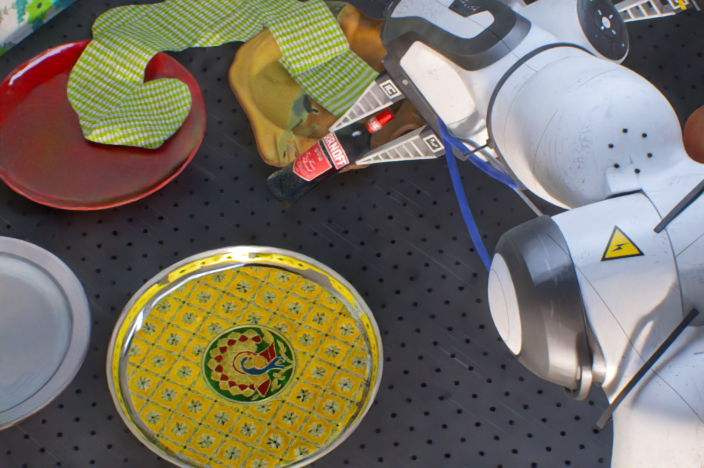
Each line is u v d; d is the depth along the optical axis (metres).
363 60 2.069
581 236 1.073
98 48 2.079
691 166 1.123
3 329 1.847
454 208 1.965
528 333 1.070
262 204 1.968
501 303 1.085
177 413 1.795
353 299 1.874
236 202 1.976
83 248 1.930
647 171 1.115
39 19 2.135
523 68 1.236
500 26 1.269
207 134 2.037
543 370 1.085
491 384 1.819
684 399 1.039
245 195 1.977
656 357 1.056
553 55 1.232
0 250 1.894
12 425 1.753
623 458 1.078
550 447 1.772
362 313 1.864
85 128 2.022
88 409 1.799
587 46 1.443
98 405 1.802
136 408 1.799
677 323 1.068
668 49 2.119
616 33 1.468
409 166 2.003
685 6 1.815
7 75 2.093
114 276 1.906
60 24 2.146
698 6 1.808
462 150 1.432
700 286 1.065
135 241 1.936
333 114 2.031
